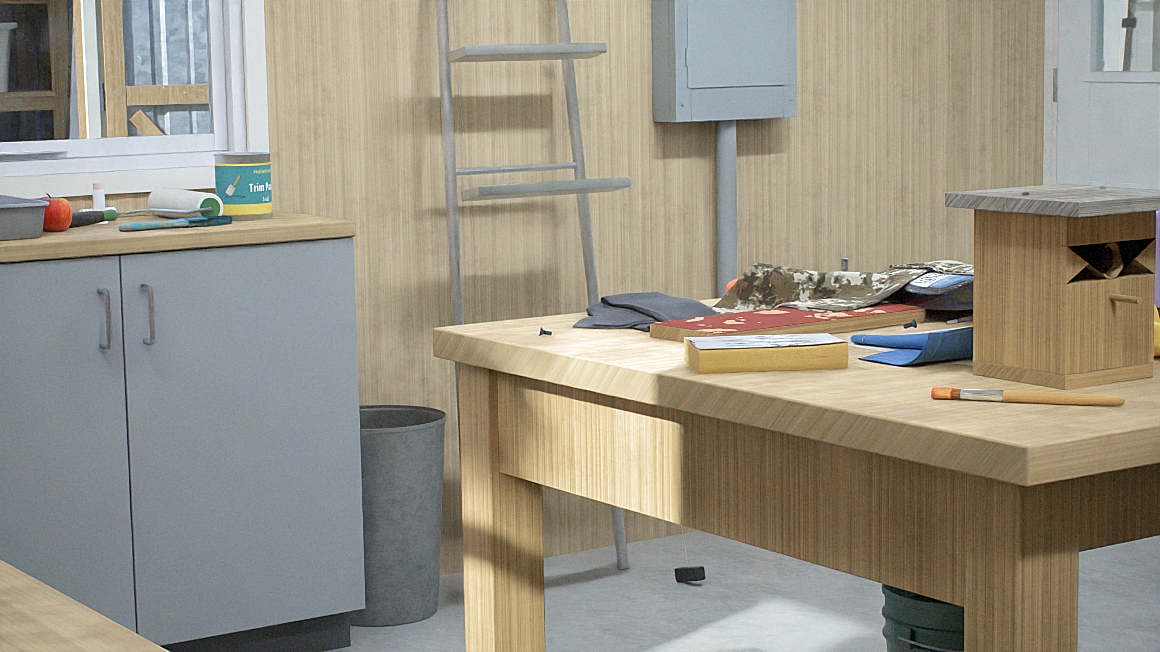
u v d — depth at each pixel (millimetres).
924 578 2250
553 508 5106
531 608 2980
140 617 4055
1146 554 5039
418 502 4518
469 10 4842
